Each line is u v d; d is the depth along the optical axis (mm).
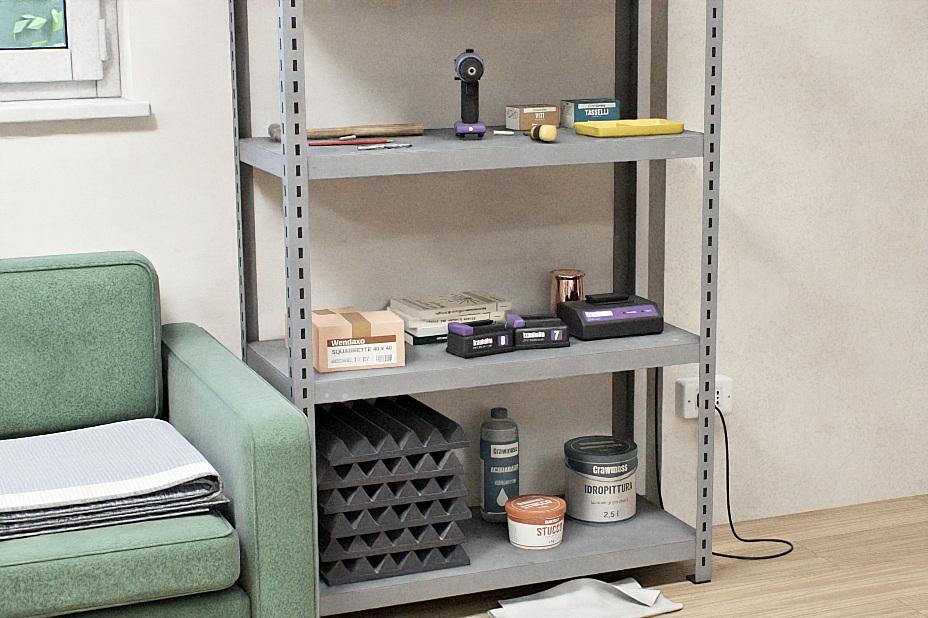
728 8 3694
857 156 3890
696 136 3367
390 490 3308
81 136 3307
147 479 2718
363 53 3488
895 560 3691
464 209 3637
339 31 3461
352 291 3577
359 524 3291
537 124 3520
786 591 3516
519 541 3499
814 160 3849
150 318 3137
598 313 3495
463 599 3490
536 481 3826
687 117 3707
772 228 3841
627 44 3705
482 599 3489
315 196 3507
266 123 3440
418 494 3332
